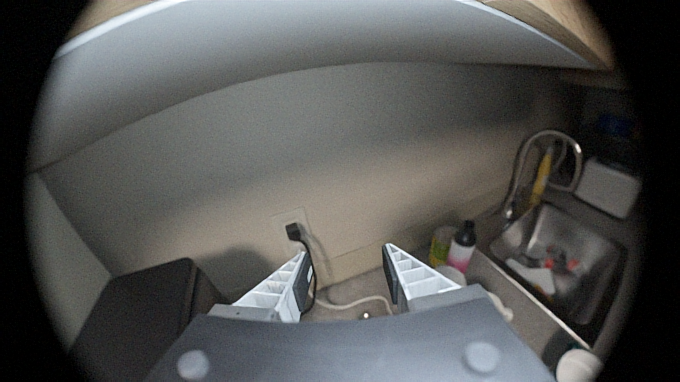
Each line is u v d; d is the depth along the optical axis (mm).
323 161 380
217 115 279
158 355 115
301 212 405
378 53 208
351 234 484
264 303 76
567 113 730
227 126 293
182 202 313
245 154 323
